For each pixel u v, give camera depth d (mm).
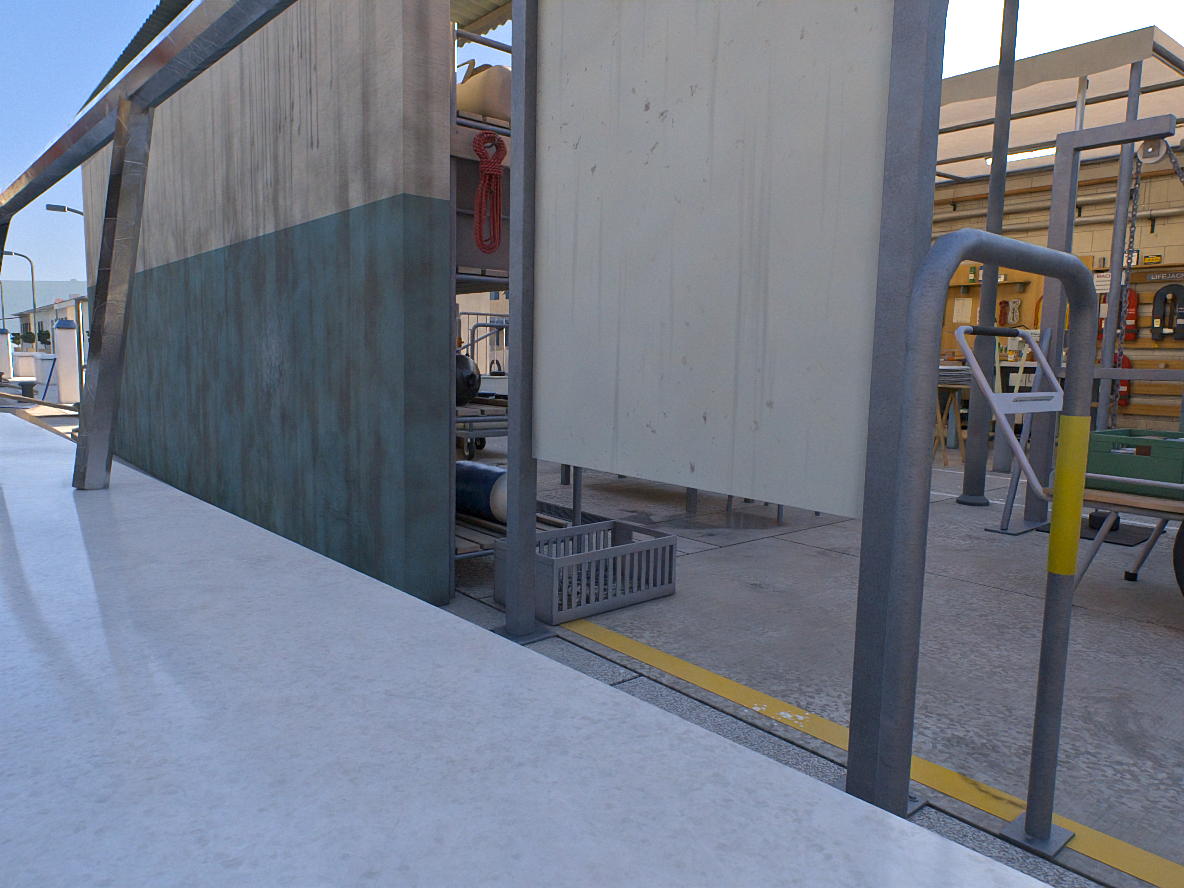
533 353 2107
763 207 1520
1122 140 3545
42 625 276
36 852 153
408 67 2206
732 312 1592
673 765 190
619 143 1811
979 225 9612
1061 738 1668
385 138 2295
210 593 316
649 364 1779
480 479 2914
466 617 2352
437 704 220
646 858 155
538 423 2108
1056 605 1262
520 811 170
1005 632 2321
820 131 1417
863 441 1388
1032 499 3913
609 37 1816
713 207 1613
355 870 149
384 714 214
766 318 1530
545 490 4592
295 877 147
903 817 958
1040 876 1216
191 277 3923
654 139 1727
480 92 2521
